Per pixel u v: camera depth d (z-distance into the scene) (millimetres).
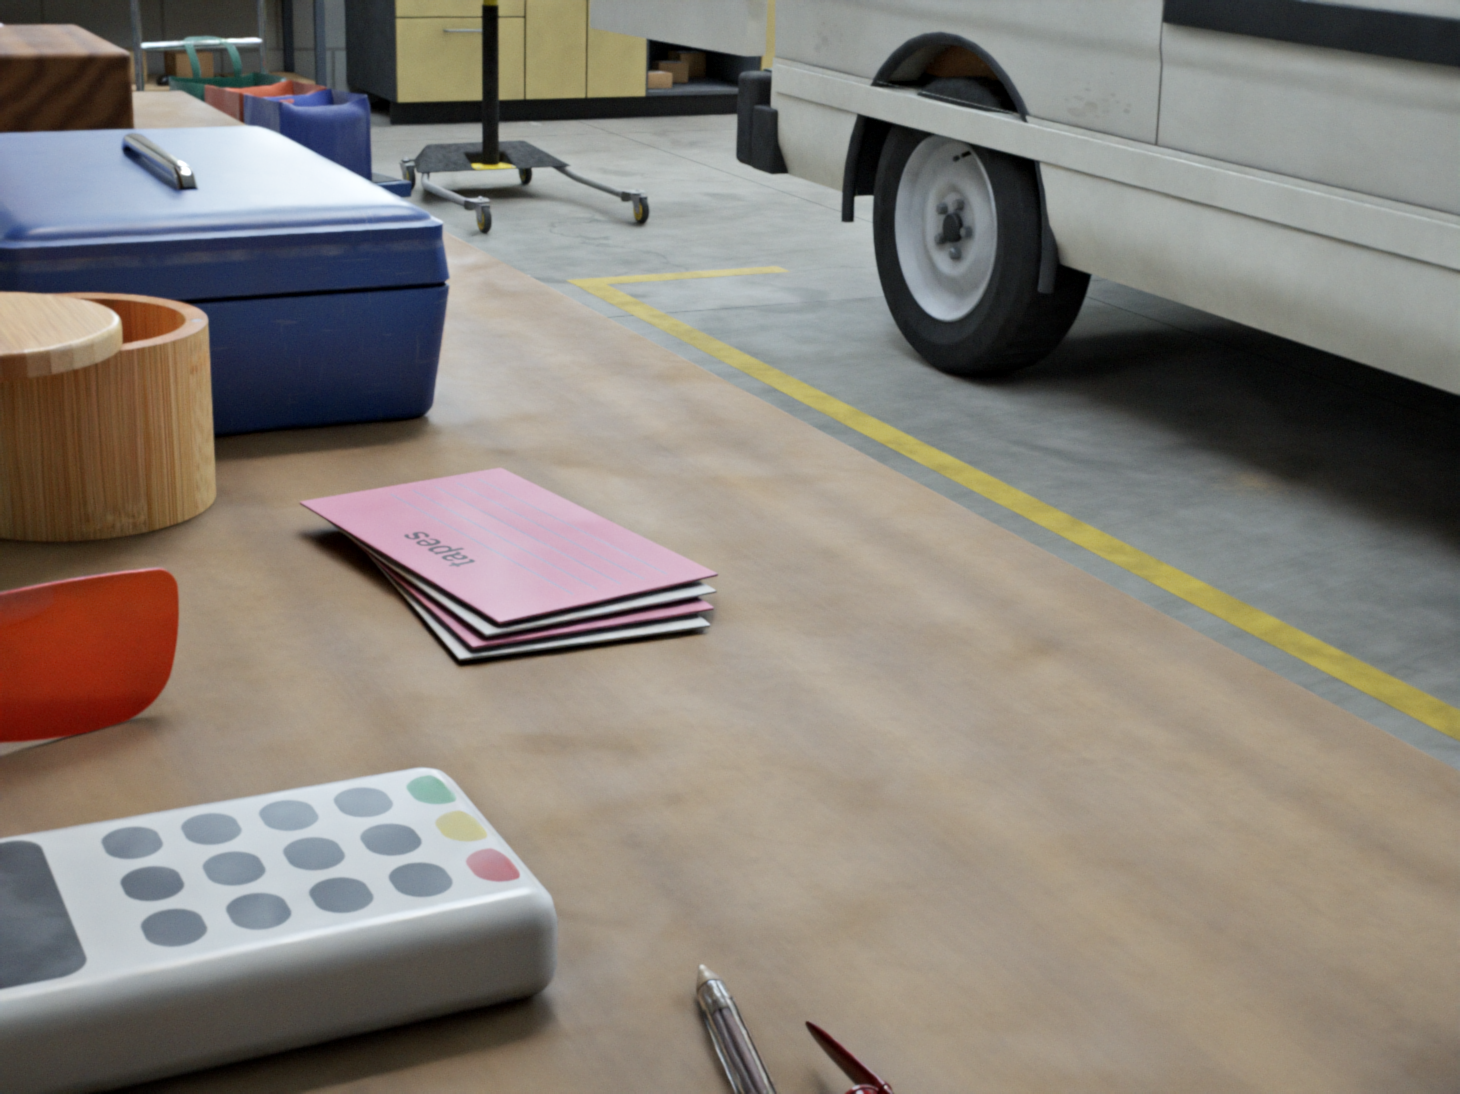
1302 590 3346
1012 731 550
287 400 786
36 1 7889
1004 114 4291
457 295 1029
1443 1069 404
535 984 412
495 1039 403
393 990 397
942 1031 411
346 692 559
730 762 526
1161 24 3755
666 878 466
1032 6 4094
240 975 382
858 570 666
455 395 851
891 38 4591
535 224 6156
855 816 499
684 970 429
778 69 5052
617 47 8286
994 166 4303
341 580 641
